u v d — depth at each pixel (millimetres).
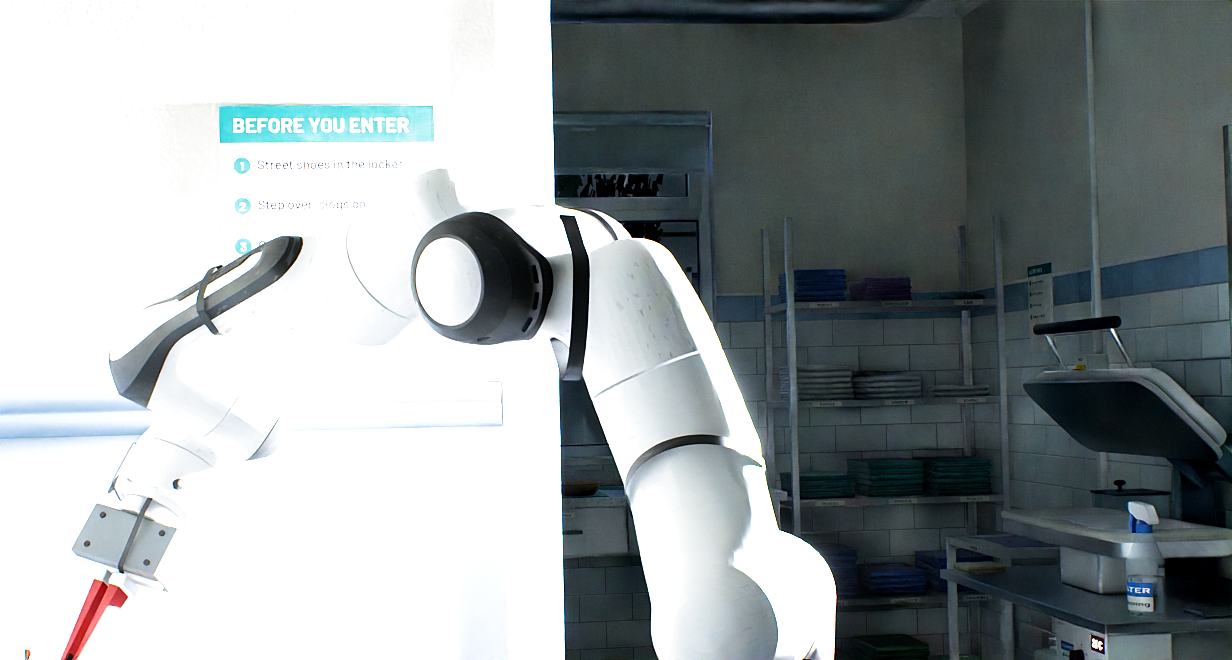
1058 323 4154
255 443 1527
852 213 6134
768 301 6055
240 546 1764
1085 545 3857
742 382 6059
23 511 1738
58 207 1755
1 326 1743
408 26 1807
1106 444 4282
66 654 1498
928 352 6149
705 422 1199
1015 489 5750
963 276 6149
